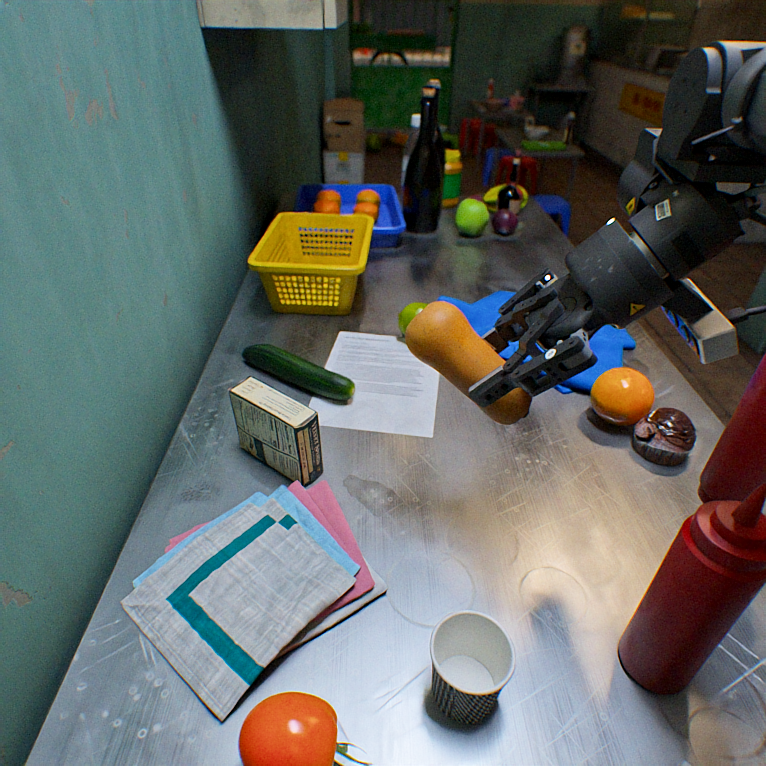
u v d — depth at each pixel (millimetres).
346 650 440
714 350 396
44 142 428
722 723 401
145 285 622
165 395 685
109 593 478
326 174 2847
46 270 431
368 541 530
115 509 551
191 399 712
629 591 490
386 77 5613
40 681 426
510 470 615
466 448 644
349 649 441
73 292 471
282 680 420
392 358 803
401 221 1160
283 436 559
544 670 430
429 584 492
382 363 792
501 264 1104
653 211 379
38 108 420
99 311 517
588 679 425
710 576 334
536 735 392
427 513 561
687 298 408
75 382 475
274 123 1456
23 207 402
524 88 5600
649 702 412
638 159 431
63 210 455
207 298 861
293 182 1824
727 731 396
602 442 658
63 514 457
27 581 409
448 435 663
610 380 652
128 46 575
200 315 826
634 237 393
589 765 377
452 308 462
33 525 416
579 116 5717
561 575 502
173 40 707
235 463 616
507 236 1239
